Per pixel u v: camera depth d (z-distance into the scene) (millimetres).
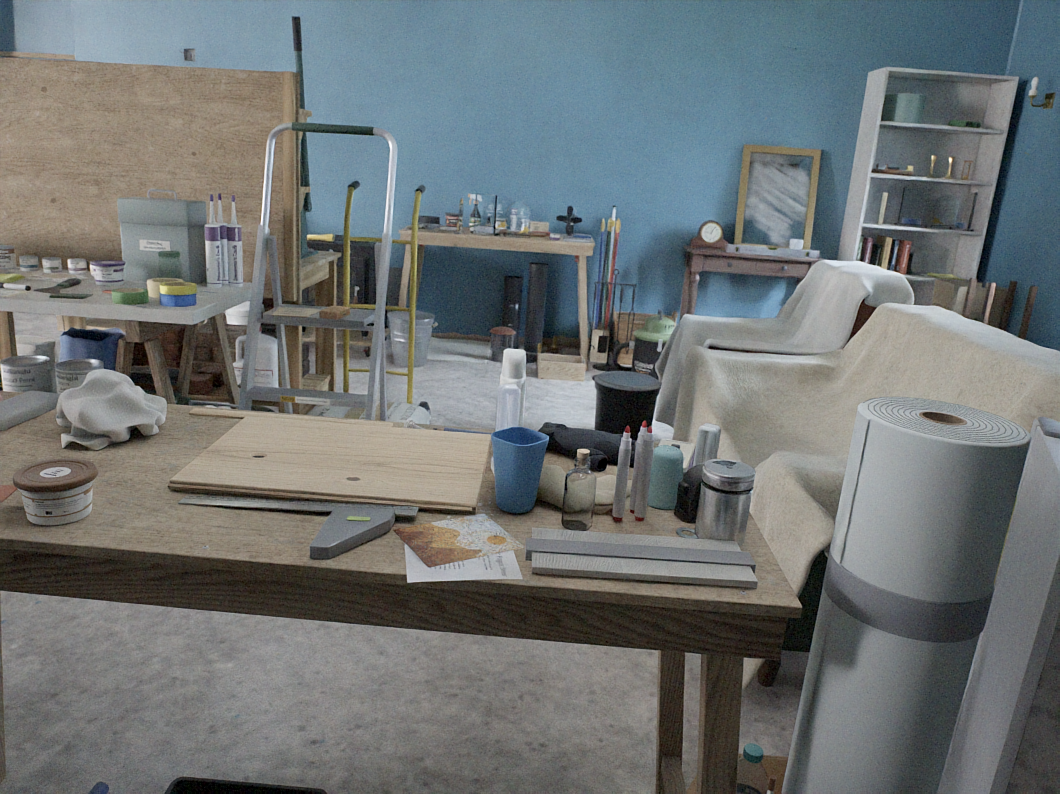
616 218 5469
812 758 966
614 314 5367
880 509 855
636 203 5434
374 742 1769
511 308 5458
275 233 3038
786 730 1894
